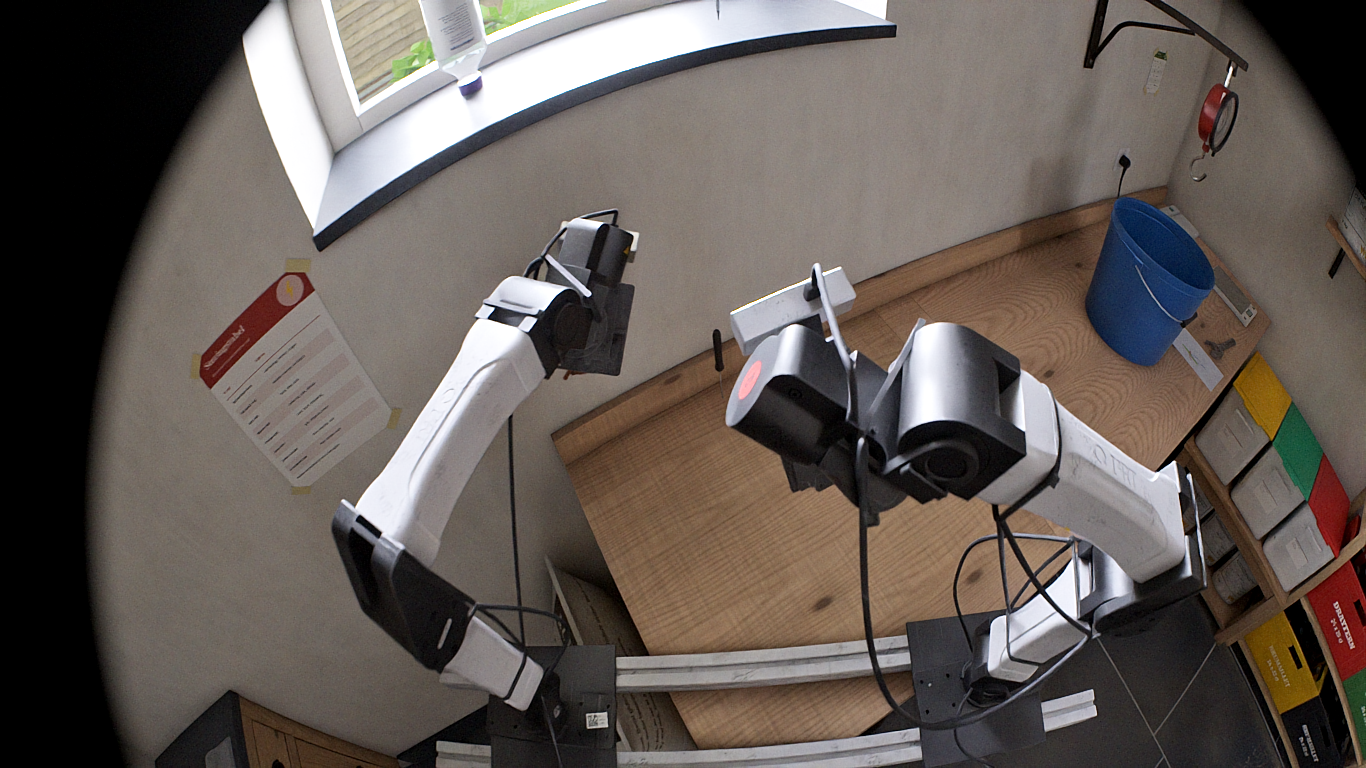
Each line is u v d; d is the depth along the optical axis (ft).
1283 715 4.413
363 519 1.124
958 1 1.955
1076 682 5.325
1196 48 2.743
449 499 1.271
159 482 1.323
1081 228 4.287
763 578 2.851
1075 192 3.893
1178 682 5.196
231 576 2.002
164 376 1.111
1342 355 3.104
